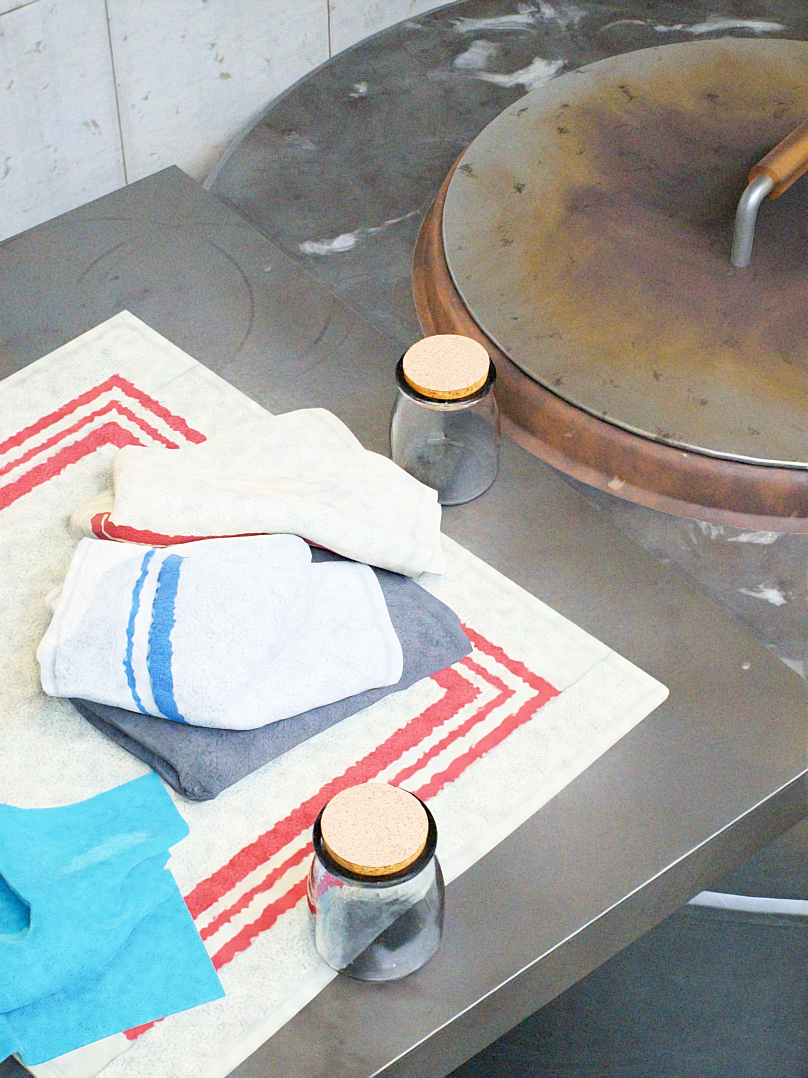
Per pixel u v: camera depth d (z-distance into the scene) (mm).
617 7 1689
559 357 1324
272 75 1688
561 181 1443
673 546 1269
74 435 1325
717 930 1300
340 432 1302
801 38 1657
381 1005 1043
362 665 1135
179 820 1111
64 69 1551
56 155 1593
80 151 1606
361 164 1541
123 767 1141
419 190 1518
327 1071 1017
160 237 1474
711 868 1137
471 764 1142
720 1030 1377
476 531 1272
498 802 1124
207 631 1098
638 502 1295
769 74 1537
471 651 1191
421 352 1247
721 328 1331
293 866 1095
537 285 1369
